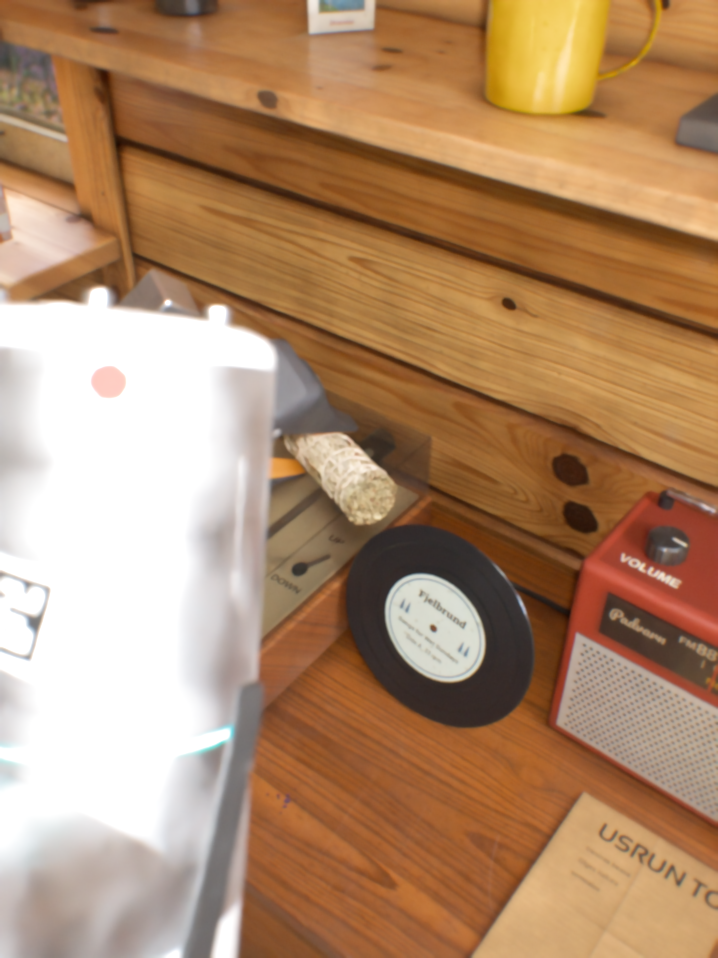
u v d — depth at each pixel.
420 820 0.729
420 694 0.790
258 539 0.285
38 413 0.243
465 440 0.962
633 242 0.743
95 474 0.245
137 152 1.055
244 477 0.272
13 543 0.246
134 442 0.247
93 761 0.250
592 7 0.539
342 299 0.968
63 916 0.227
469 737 0.788
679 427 0.801
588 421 0.856
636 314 0.780
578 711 0.751
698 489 0.828
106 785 0.252
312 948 0.713
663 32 0.652
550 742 0.785
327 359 1.028
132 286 1.162
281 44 0.688
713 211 0.476
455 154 0.551
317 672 0.840
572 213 0.763
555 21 0.538
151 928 0.255
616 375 0.813
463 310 0.880
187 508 0.256
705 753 0.683
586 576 0.675
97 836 0.247
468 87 0.614
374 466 0.577
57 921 0.225
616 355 0.803
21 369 0.243
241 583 0.276
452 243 0.852
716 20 0.628
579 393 0.846
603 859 0.701
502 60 0.564
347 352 1.005
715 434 0.783
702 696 0.660
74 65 1.019
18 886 0.218
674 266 0.732
